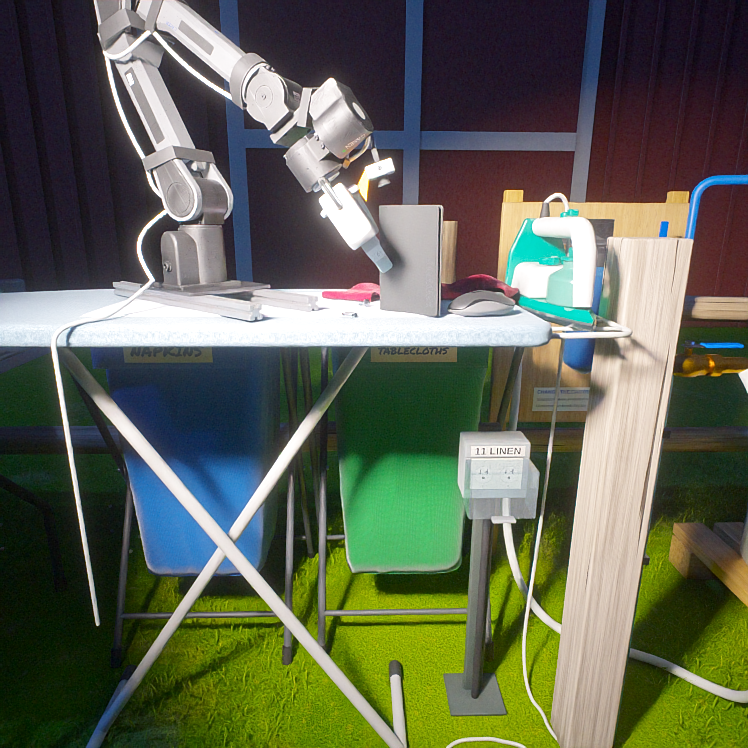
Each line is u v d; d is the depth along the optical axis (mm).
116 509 1960
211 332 670
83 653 1314
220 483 1206
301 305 755
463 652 1324
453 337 680
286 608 963
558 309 793
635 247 789
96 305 814
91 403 1193
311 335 674
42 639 1357
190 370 1119
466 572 1625
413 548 1278
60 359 821
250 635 1374
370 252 709
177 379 1123
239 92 705
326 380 1428
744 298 1647
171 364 1069
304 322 688
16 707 1168
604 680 1003
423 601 1500
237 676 1250
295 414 1232
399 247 719
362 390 1147
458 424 1180
